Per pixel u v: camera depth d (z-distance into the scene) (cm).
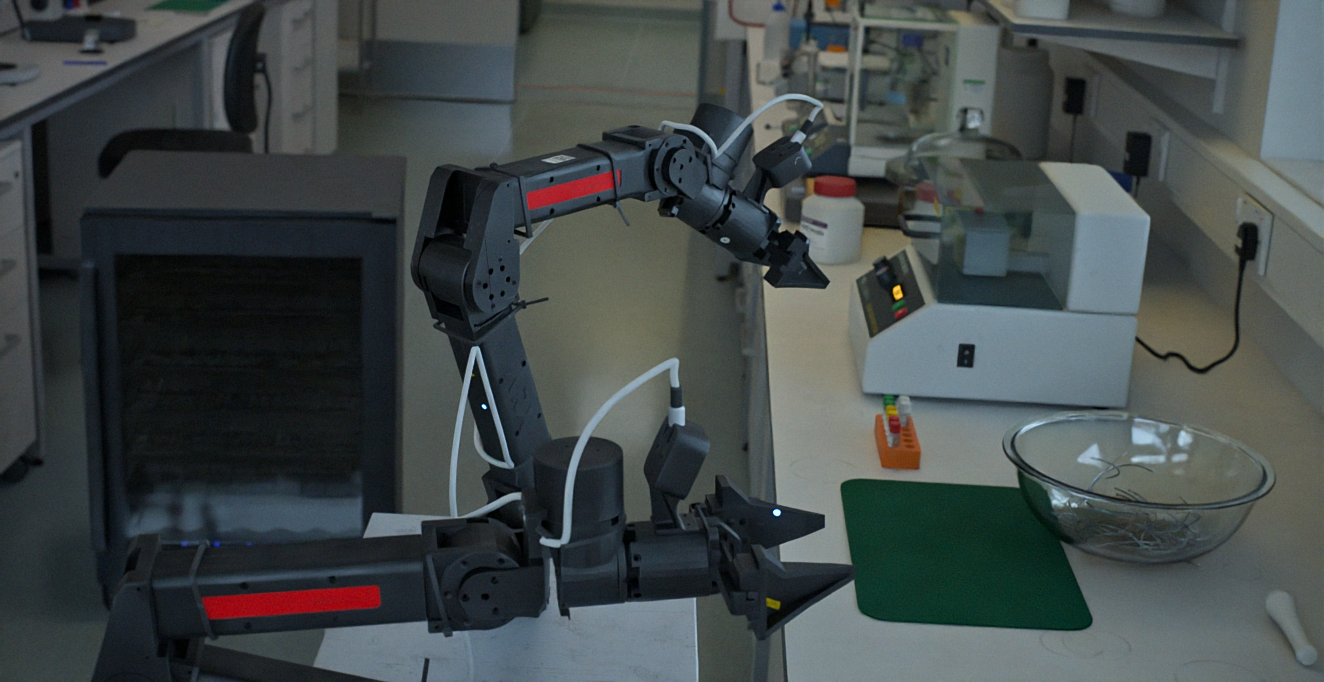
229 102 487.5
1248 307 274.9
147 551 122.8
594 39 1180.9
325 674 127.8
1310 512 205.0
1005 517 199.1
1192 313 284.0
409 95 942.0
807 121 183.5
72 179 576.4
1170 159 304.7
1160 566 188.6
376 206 344.8
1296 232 236.5
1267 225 246.7
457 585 123.0
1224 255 289.5
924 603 177.0
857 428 225.4
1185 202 293.3
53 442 449.8
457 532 126.2
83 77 442.3
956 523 196.8
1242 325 277.5
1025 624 173.4
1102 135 386.6
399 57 936.2
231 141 514.5
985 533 194.5
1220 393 245.7
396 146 820.1
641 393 509.0
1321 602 181.4
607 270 632.7
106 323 337.6
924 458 216.4
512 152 819.1
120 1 583.6
